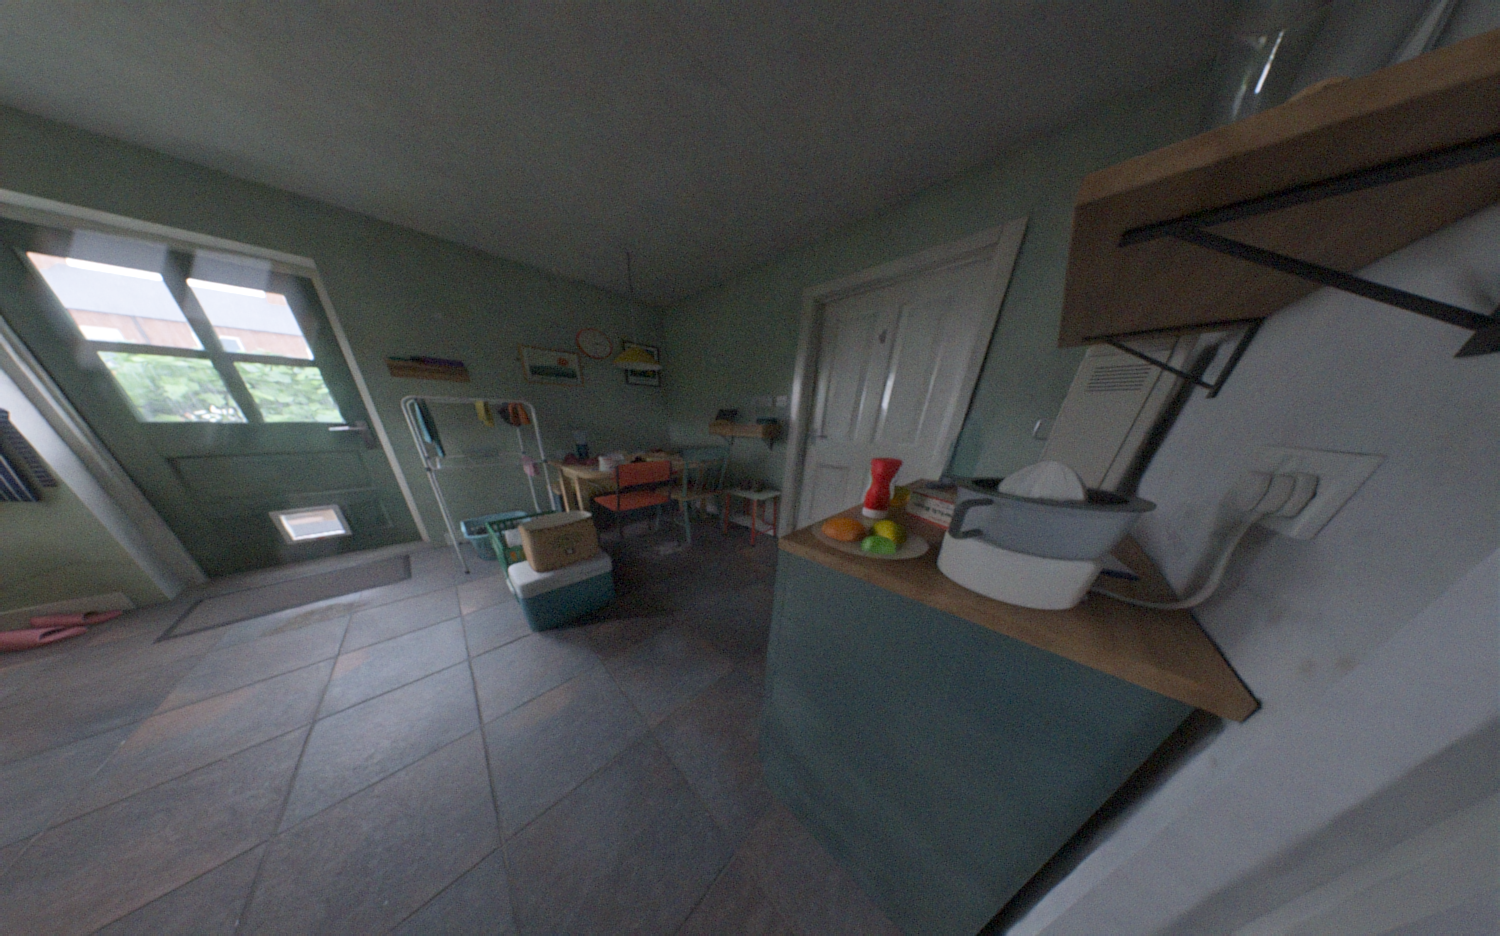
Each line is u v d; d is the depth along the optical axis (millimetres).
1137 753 260
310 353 1603
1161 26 726
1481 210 207
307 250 1387
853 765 508
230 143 1088
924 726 396
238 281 1406
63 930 516
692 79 857
